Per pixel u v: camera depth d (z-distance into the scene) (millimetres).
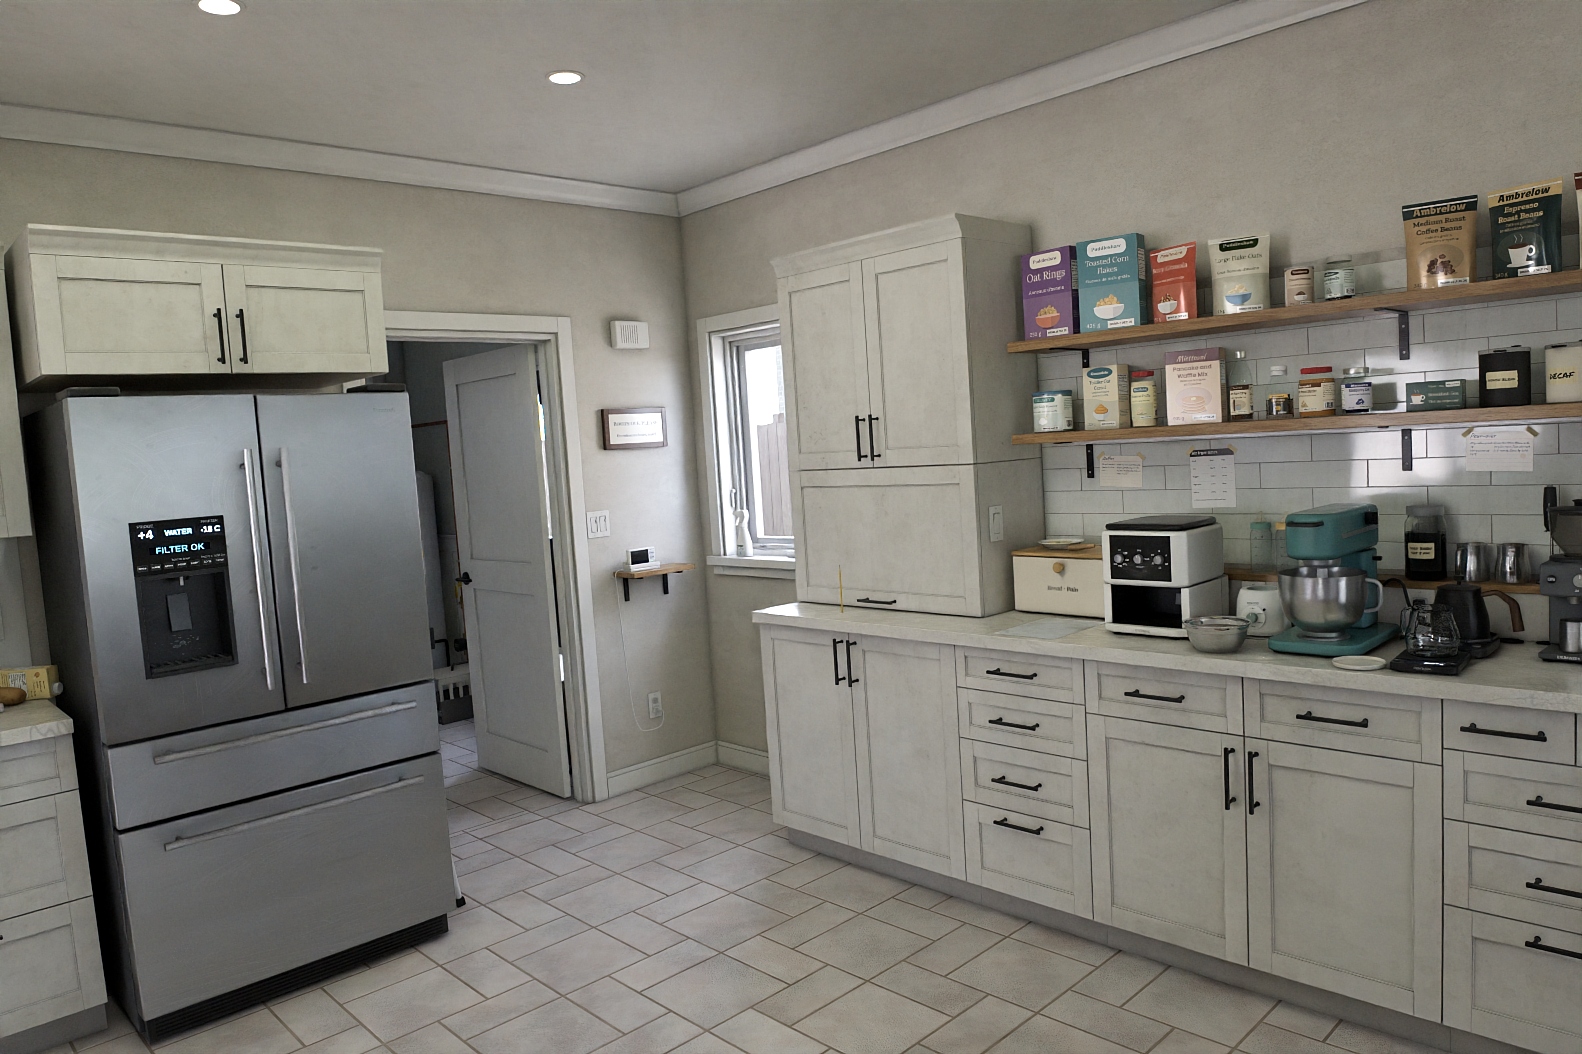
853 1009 2818
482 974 3137
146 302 2920
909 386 3569
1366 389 2777
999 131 3671
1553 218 2429
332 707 3105
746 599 4889
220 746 2834
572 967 3150
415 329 4079
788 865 3826
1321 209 2941
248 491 2884
